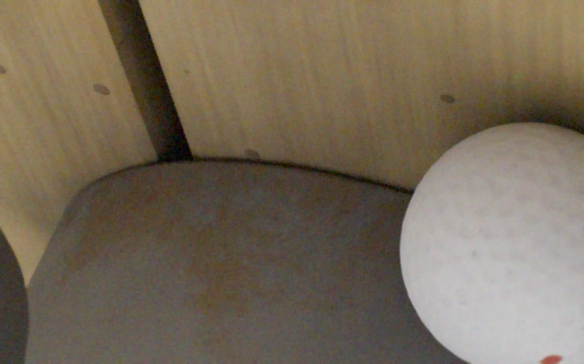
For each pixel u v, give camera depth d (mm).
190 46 310
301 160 333
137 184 352
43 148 367
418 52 286
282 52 301
